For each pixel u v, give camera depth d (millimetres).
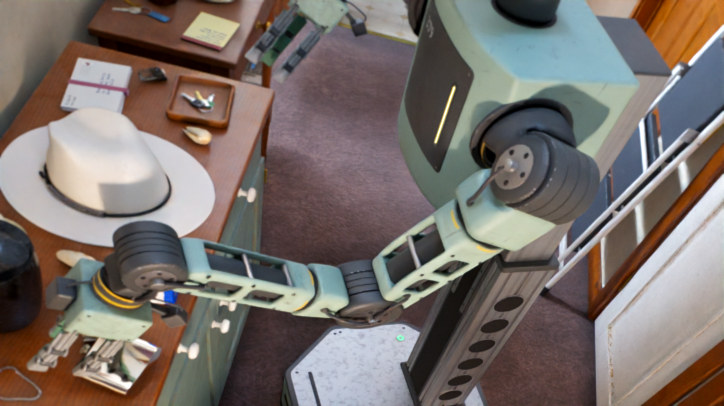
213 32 1555
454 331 1502
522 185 779
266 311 2154
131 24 1509
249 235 1750
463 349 1529
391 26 3089
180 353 1253
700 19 2341
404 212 2520
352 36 2982
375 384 1813
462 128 873
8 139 1241
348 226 2418
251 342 2084
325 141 2608
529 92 788
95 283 810
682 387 1719
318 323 2179
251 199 1447
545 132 796
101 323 829
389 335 1905
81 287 814
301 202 2422
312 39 1219
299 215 2389
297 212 2393
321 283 943
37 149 1239
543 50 806
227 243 1458
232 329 1849
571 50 821
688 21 2459
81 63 1368
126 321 835
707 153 1917
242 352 2059
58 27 1410
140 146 1180
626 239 2341
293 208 2398
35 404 1008
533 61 789
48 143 1252
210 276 815
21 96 1332
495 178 807
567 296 2506
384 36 3033
